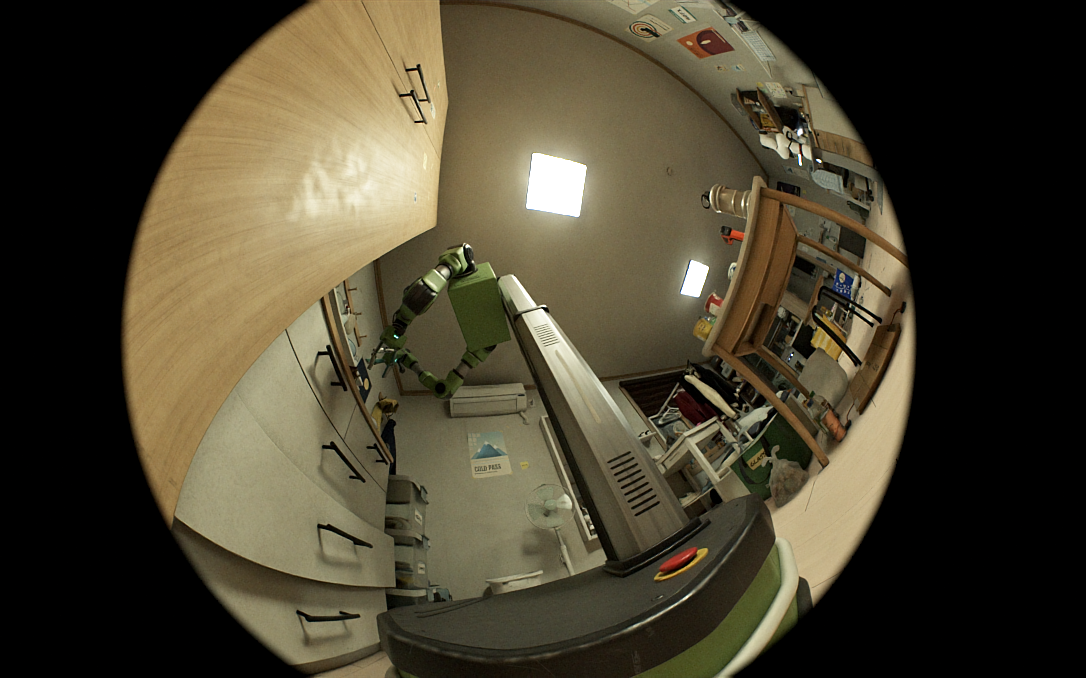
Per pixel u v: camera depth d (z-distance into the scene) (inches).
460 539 48.39
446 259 29.87
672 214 77.43
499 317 35.18
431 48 11.28
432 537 47.09
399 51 6.34
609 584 5.18
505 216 67.76
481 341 36.77
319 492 9.93
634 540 6.87
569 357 18.59
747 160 60.61
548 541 50.45
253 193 2.82
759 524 2.25
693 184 69.86
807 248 54.29
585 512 55.55
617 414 13.36
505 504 60.83
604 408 13.77
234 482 2.96
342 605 5.39
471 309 33.37
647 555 5.93
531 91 43.74
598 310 96.61
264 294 4.76
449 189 58.84
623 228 77.85
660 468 58.82
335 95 4.19
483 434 84.72
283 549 3.82
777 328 120.23
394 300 73.72
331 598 5.00
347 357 38.99
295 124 3.07
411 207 27.31
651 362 127.83
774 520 8.59
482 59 33.24
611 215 74.10
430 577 35.79
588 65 37.31
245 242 3.23
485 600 8.05
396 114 12.68
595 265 84.47
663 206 74.78
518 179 61.64
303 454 10.79
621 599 2.98
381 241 17.86
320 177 6.61
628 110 49.59
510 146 54.80
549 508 48.21
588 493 10.64
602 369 118.50
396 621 2.69
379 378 70.05
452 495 60.92
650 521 7.35
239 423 4.62
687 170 65.69
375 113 9.11
